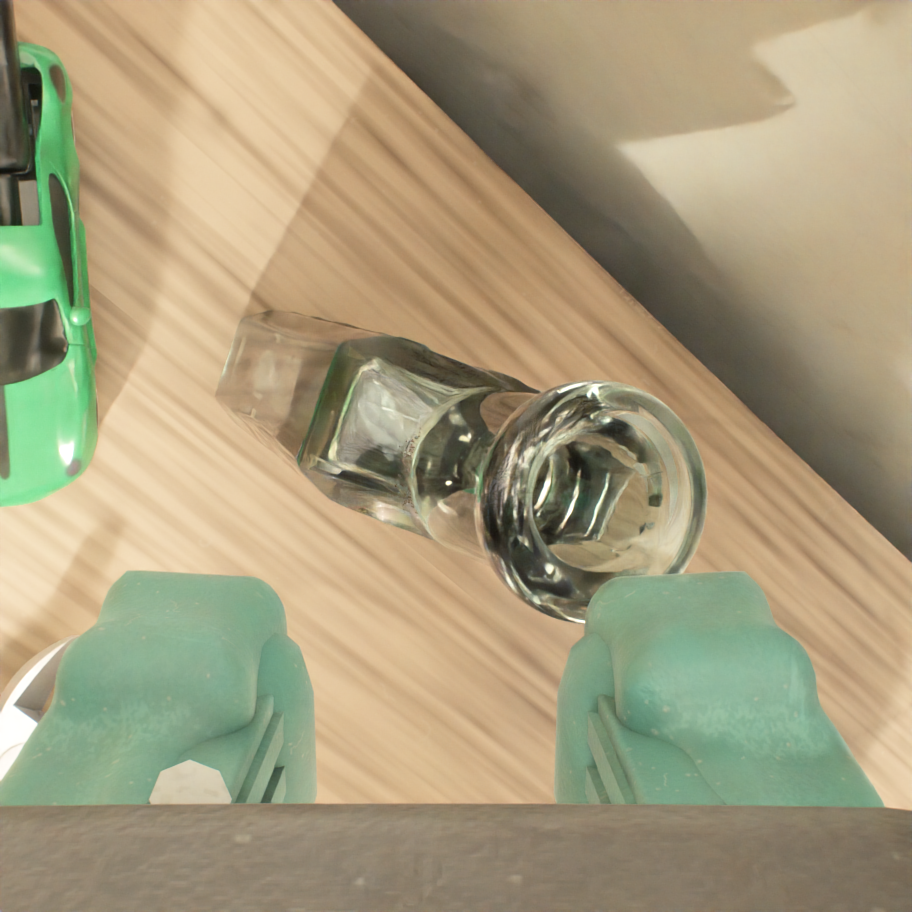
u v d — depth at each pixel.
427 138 0.248
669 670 0.107
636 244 0.310
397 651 0.261
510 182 0.254
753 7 0.192
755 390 0.343
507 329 0.258
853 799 0.103
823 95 0.199
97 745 0.107
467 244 0.253
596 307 0.262
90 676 0.108
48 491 0.229
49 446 0.225
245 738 0.107
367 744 0.262
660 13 0.211
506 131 0.306
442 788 0.268
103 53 0.230
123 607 0.113
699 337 0.337
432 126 0.248
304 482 0.251
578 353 0.263
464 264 0.254
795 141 0.216
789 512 0.281
